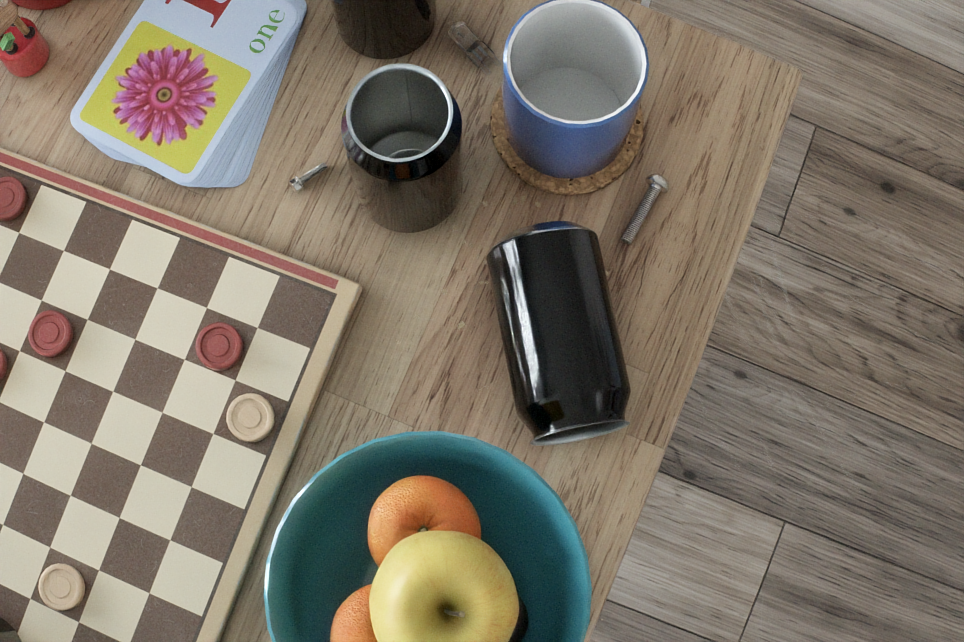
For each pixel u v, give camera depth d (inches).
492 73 32.81
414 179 27.96
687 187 32.13
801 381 60.69
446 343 31.20
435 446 28.56
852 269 61.98
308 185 32.11
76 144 32.37
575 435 30.40
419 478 27.86
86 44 33.04
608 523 30.22
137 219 31.45
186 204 31.99
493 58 32.91
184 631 29.15
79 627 29.13
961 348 61.08
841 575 58.55
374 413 30.80
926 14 65.30
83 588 29.19
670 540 58.97
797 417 60.30
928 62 64.63
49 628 29.11
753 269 61.95
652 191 31.65
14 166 31.78
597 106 32.12
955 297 61.68
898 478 59.61
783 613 58.16
